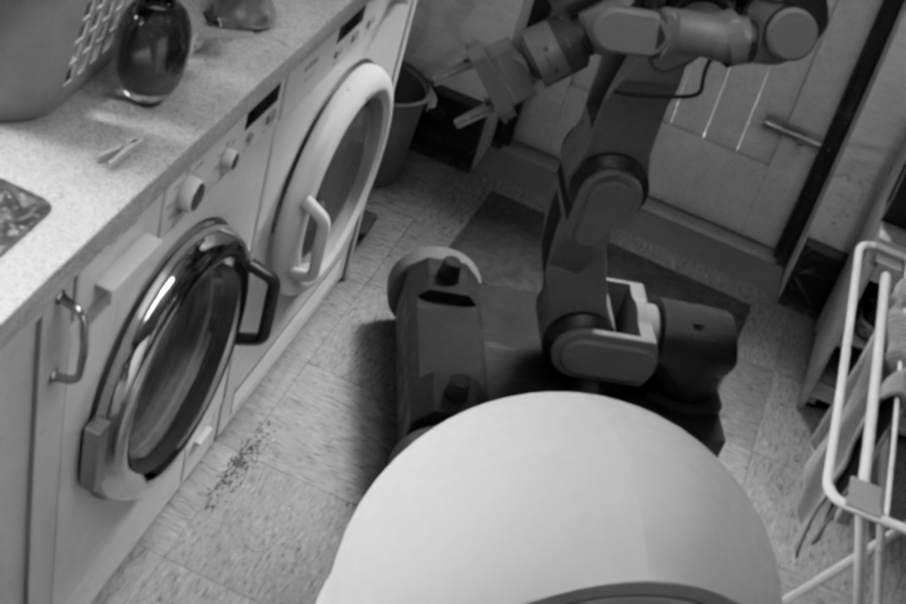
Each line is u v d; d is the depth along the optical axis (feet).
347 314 9.939
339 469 8.747
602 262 8.426
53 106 5.694
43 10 5.186
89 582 7.244
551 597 3.881
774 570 4.323
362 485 8.687
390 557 4.138
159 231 6.225
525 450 4.168
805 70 11.045
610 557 3.921
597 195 7.928
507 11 10.959
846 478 5.920
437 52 11.359
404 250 10.685
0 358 5.145
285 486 8.523
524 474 4.091
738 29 6.492
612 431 4.249
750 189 11.714
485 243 10.968
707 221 12.021
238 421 8.859
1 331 4.708
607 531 3.959
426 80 11.099
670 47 6.458
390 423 9.181
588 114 8.016
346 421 9.097
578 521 3.971
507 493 4.056
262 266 7.315
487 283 10.572
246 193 7.239
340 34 7.629
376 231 10.789
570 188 8.041
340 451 8.872
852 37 10.717
